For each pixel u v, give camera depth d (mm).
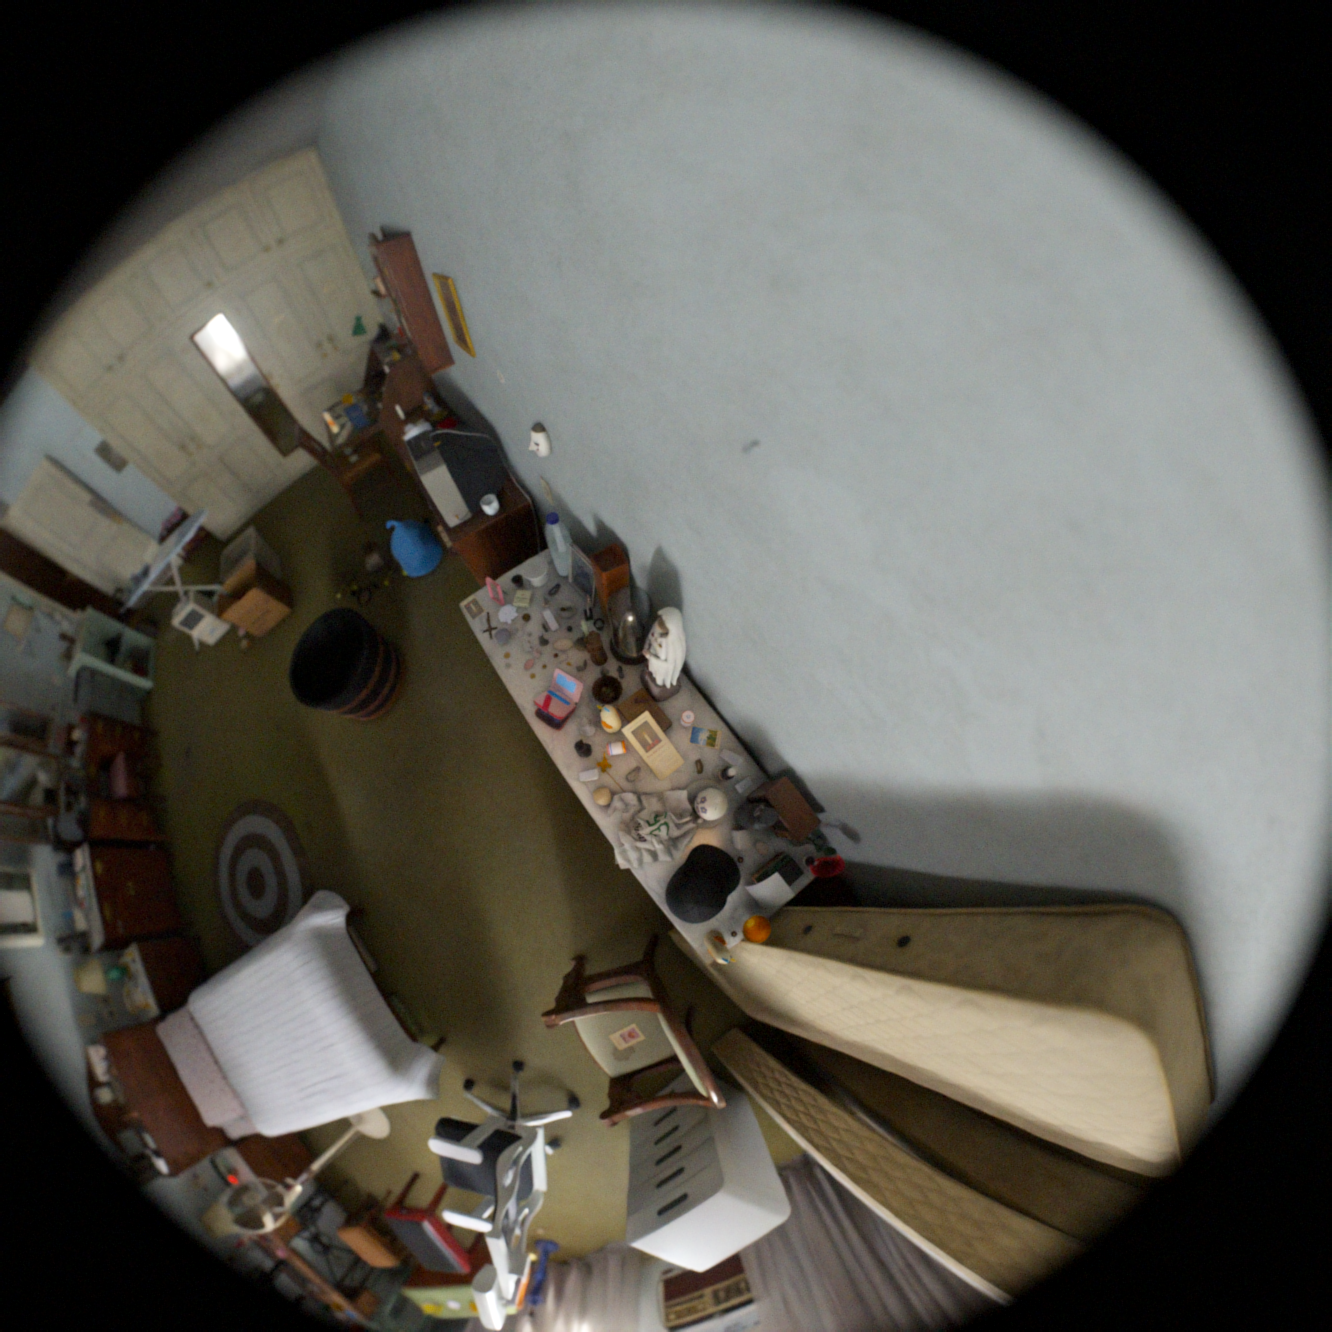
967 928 450
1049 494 196
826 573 505
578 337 576
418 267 846
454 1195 1012
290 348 1786
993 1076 324
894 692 517
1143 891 211
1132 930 195
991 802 428
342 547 2488
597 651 1187
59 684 1067
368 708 1894
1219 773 119
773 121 109
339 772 1930
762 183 172
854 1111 1299
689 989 1620
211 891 1572
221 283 928
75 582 1470
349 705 1739
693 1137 962
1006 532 251
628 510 925
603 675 1293
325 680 1933
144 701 2007
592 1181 1152
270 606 2114
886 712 557
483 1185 785
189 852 1639
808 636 632
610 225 318
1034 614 265
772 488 487
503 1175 717
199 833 1699
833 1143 612
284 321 1560
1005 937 365
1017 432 190
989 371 177
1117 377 98
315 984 1067
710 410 476
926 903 735
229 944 1464
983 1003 319
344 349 2147
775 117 105
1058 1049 202
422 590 2339
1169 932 158
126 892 1028
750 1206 601
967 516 278
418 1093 1015
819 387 320
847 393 300
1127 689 198
